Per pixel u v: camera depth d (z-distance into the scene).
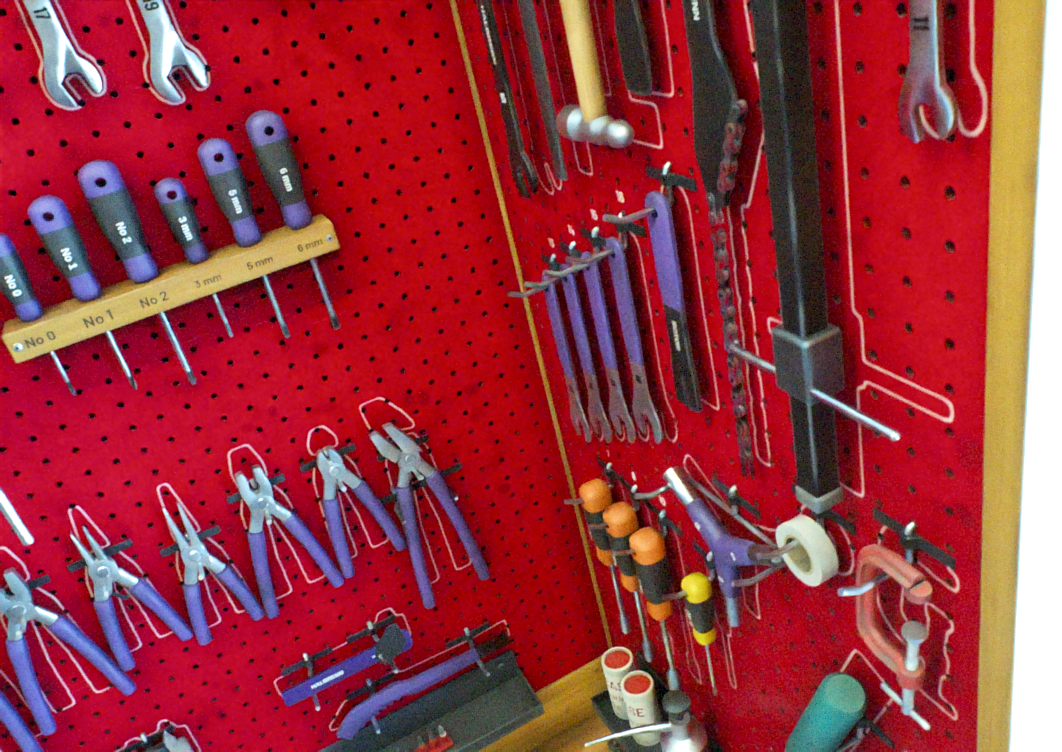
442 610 1.062
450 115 0.859
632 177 0.647
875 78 0.406
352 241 0.859
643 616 0.952
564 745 1.203
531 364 0.997
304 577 0.964
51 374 0.782
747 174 0.521
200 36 0.742
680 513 0.811
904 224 0.424
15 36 0.687
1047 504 0.432
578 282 0.816
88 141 0.733
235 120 0.777
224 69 0.759
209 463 0.873
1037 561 0.446
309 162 0.816
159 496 0.863
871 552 0.516
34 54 0.697
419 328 0.922
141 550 0.873
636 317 0.708
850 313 0.486
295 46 0.811
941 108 0.359
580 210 0.750
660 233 0.605
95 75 0.704
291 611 0.972
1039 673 0.488
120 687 0.889
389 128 0.837
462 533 1.008
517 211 0.886
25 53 0.694
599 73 0.596
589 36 0.582
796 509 0.620
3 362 0.762
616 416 0.822
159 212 0.775
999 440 0.418
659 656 1.034
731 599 0.728
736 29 0.479
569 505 1.092
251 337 0.848
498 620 1.106
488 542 1.057
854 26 0.405
